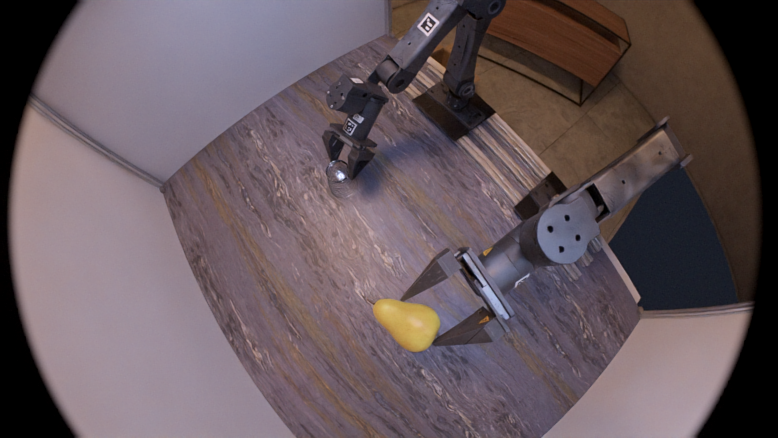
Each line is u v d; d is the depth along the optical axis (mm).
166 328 454
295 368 628
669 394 310
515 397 590
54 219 262
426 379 616
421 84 832
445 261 308
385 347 641
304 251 709
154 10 354
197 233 729
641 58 1604
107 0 237
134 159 617
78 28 221
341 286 683
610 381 527
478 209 729
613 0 1441
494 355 625
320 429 581
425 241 709
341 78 486
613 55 1285
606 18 1184
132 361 310
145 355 350
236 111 795
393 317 344
